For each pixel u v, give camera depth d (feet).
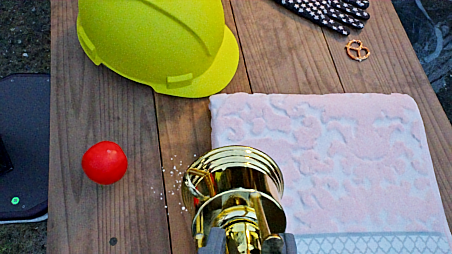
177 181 1.485
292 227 1.309
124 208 1.416
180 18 1.261
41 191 2.956
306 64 1.816
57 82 1.619
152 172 1.490
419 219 1.387
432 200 1.429
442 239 1.389
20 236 3.558
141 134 1.557
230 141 1.435
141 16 1.243
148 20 1.251
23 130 3.159
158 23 1.263
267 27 1.891
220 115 1.468
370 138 1.502
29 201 2.914
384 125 1.539
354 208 1.366
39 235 3.578
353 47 1.877
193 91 1.626
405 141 1.528
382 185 1.435
